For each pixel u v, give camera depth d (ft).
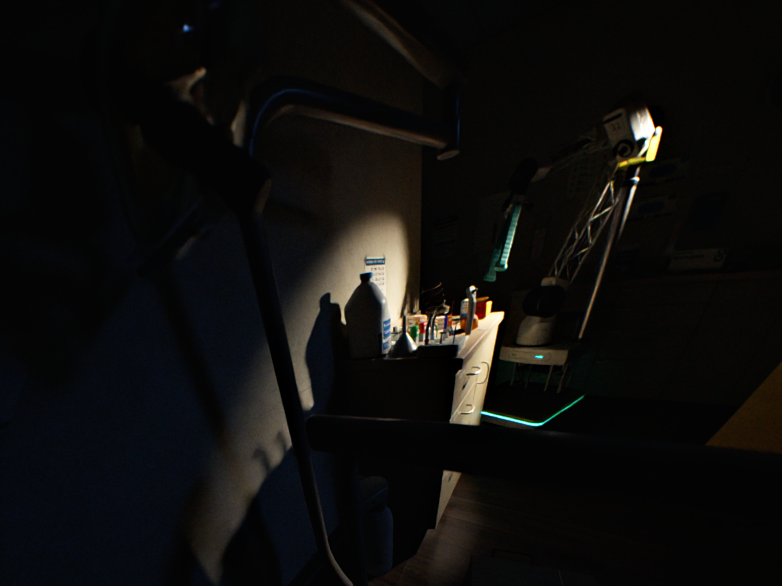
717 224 4.923
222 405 2.271
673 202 4.979
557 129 5.464
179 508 2.181
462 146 6.461
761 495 0.780
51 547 1.561
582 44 4.609
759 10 3.402
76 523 1.637
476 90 5.776
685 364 5.306
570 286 5.668
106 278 1.462
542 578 2.940
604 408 6.642
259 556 3.132
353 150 2.731
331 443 1.663
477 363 3.678
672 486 0.902
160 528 2.091
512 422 5.344
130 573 1.981
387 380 3.205
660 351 5.433
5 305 1.189
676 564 3.283
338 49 2.240
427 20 1.423
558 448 1.054
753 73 3.744
